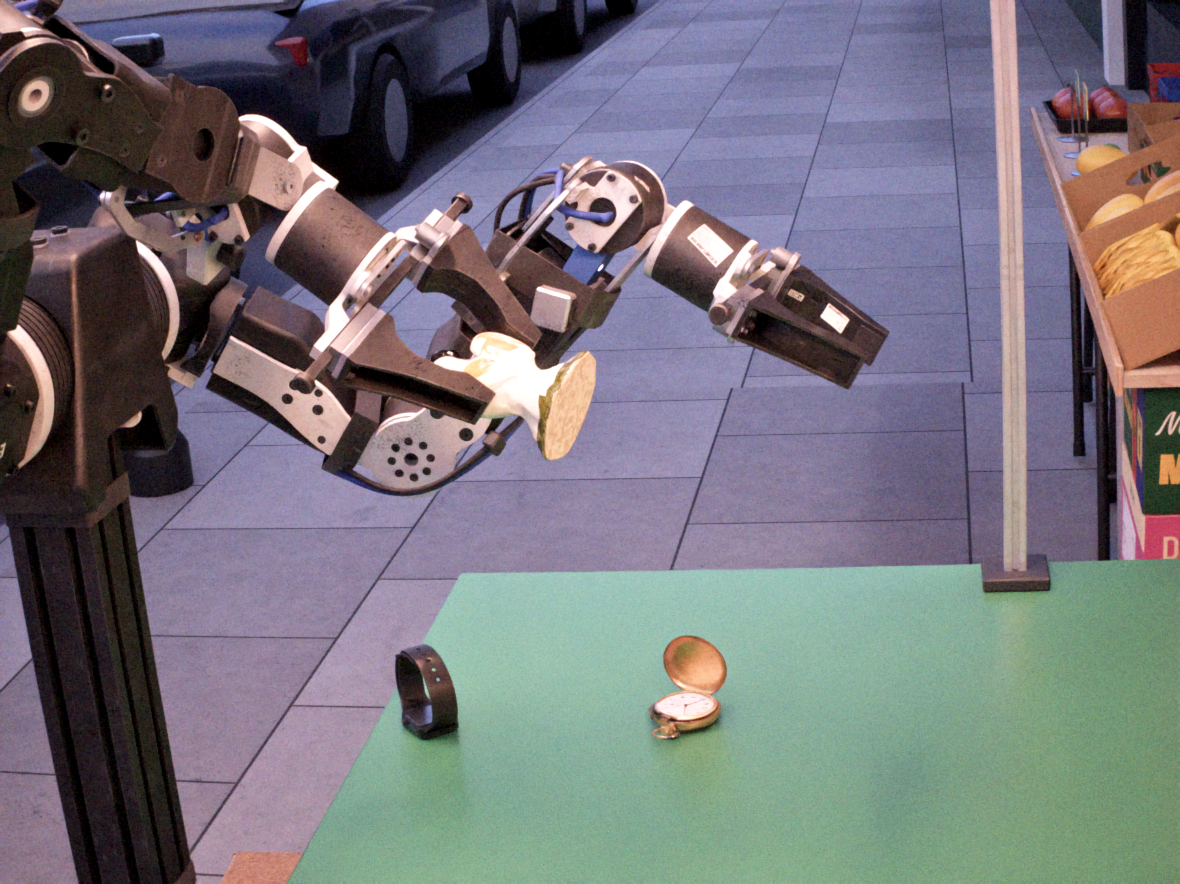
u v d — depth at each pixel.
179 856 1.333
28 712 3.512
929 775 1.404
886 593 1.736
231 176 1.091
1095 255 2.898
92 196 5.671
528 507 4.392
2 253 0.998
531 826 1.382
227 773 3.234
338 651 3.699
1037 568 1.728
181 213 1.139
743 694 1.564
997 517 4.098
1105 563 1.755
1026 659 1.577
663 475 4.529
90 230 1.208
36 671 1.248
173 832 1.327
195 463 4.887
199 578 4.117
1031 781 1.379
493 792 1.436
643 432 4.849
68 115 0.968
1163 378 2.518
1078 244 3.197
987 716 1.486
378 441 1.348
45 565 1.222
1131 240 2.815
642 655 1.652
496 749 1.504
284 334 1.333
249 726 3.406
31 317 1.129
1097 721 1.458
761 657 1.629
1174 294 2.502
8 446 1.081
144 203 1.102
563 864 1.327
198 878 2.897
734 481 4.452
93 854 1.296
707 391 5.140
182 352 1.355
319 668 3.629
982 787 1.378
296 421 1.351
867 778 1.409
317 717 3.425
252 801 3.132
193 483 4.735
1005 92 1.608
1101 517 3.702
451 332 1.344
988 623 1.653
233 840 3.008
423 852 1.356
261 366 1.336
